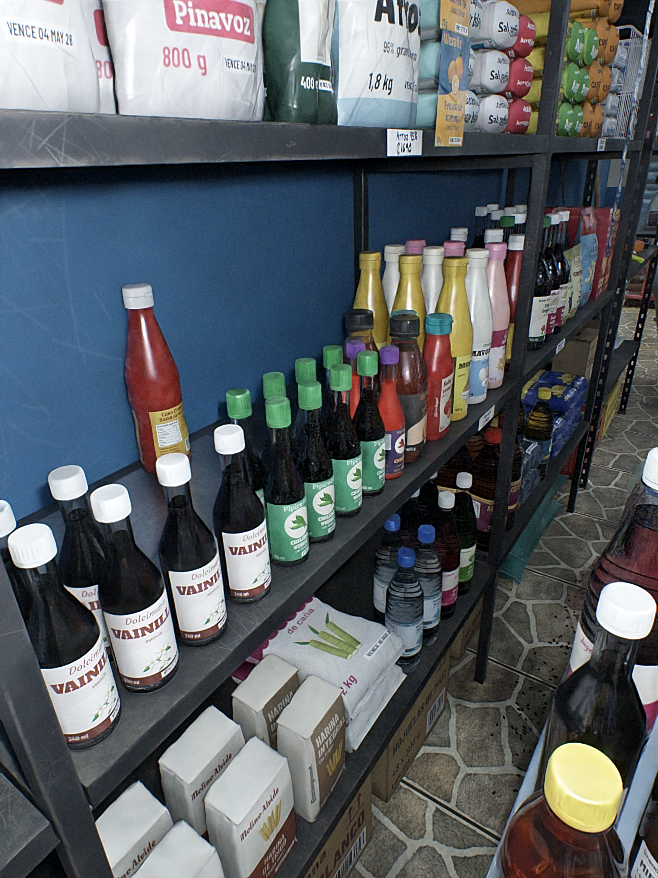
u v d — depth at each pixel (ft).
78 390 2.619
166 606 1.561
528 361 4.094
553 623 5.658
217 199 3.043
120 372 2.785
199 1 1.233
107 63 1.344
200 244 3.017
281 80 1.568
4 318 2.275
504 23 2.481
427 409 2.907
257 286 3.456
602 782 0.997
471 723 4.689
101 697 1.423
